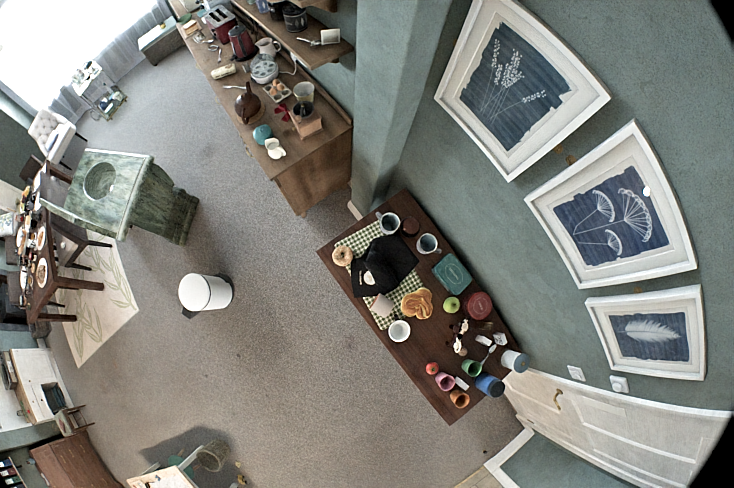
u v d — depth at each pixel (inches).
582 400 28.84
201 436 66.22
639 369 14.39
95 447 56.81
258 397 71.38
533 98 16.80
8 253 46.39
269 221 85.14
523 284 33.92
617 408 19.32
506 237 32.37
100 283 76.35
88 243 68.71
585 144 14.80
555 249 24.39
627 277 14.66
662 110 6.81
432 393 41.57
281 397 71.62
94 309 75.71
